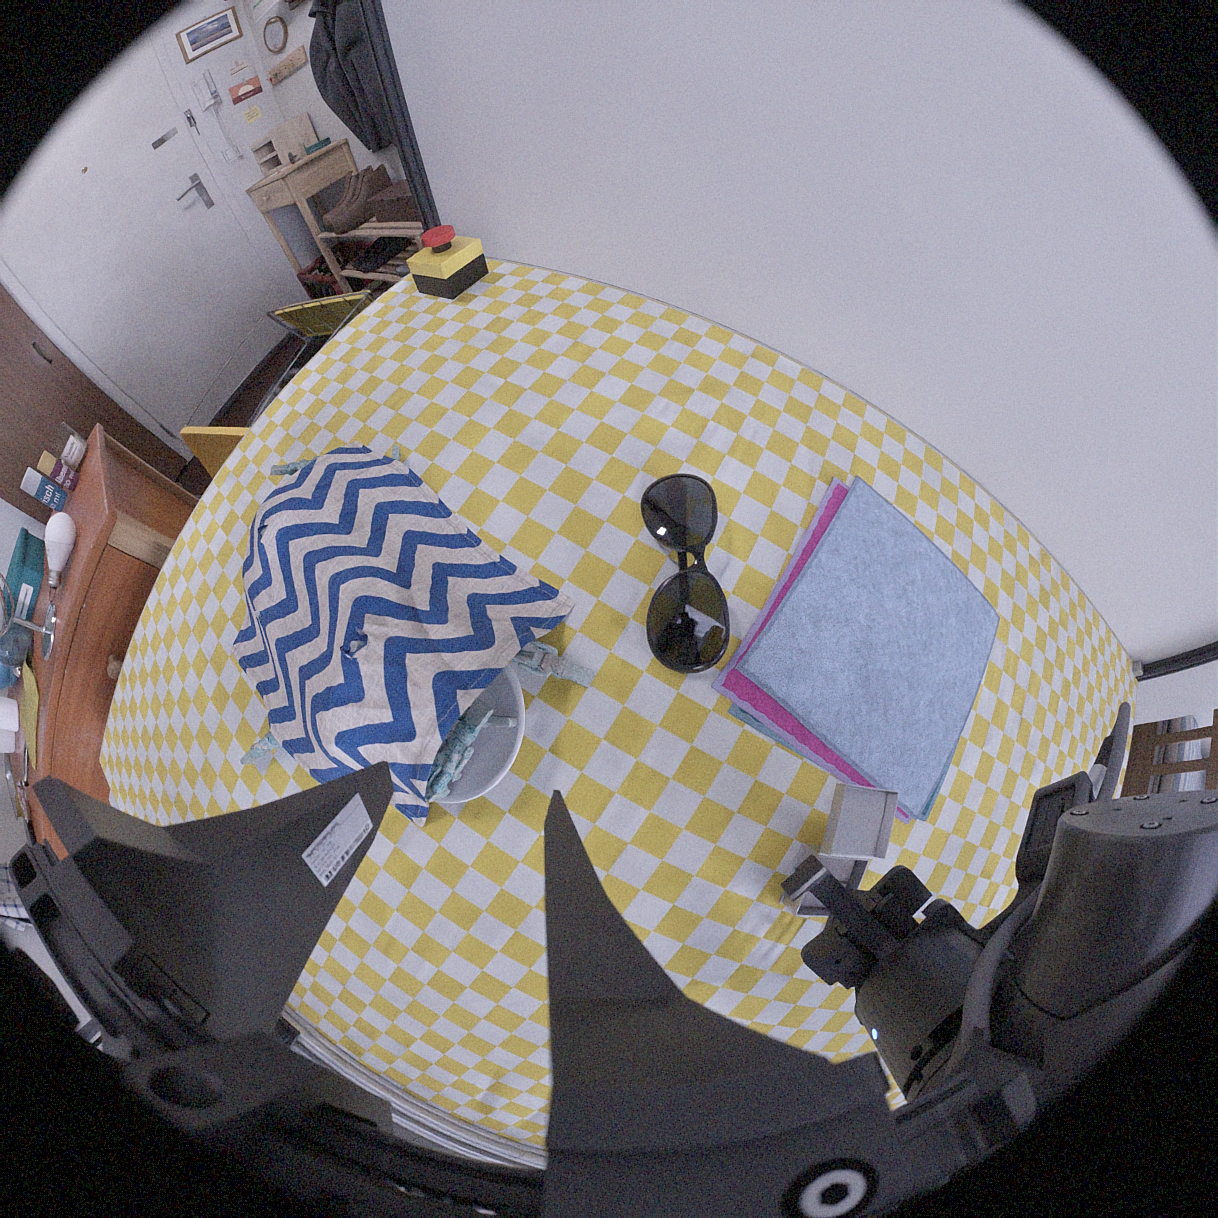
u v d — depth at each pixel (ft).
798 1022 0.510
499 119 0.739
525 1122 0.370
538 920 0.668
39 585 0.677
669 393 1.092
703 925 0.654
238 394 4.454
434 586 0.832
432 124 0.786
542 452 1.033
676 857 0.716
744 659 0.831
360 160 2.743
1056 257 0.298
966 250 0.485
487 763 0.752
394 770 0.624
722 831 0.731
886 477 1.000
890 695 0.790
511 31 0.398
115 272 1.366
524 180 0.969
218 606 0.913
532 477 1.009
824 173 0.560
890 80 0.233
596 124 0.690
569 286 1.286
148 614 0.905
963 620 0.838
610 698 0.834
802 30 0.218
